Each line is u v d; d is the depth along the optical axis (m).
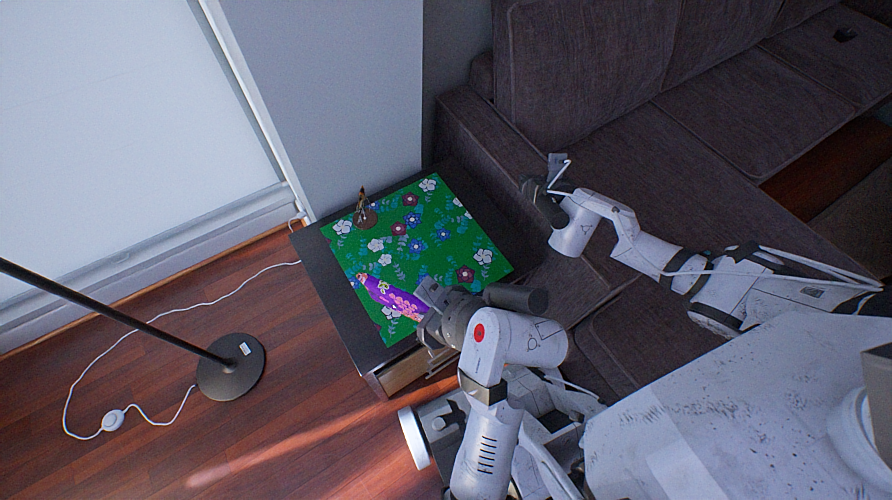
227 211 1.656
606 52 1.227
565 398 0.753
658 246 0.628
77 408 1.403
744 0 1.440
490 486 0.447
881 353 0.173
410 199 1.110
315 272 0.989
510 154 1.165
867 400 0.192
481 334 0.456
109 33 0.976
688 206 1.312
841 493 0.222
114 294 1.559
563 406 0.776
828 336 0.289
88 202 1.286
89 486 1.287
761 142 1.490
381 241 1.038
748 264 0.551
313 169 0.948
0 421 1.376
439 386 1.474
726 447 0.238
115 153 1.211
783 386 0.260
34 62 0.939
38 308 1.423
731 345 0.313
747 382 0.271
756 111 1.575
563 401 0.768
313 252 1.018
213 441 1.362
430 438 1.198
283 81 0.724
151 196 1.399
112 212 1.362
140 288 1.615
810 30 1.874
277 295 1.640
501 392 0.438
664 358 1.067
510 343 0.442
